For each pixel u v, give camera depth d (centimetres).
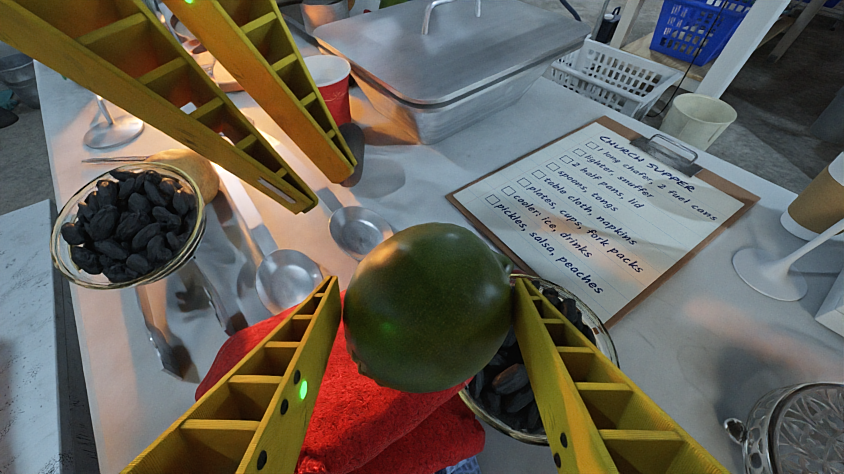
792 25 213.3
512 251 36.7
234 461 7.7
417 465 19.8
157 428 26.7
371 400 20.1
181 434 7.3
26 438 33.5
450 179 44.7
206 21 10.3
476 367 11.6
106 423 26.9
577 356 9.2
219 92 9.4
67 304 45.5
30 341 39.7
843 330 29.9
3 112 186.6
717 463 6.4
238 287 34.6
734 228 38.9
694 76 169.3
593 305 32.4
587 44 189.3
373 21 48.1
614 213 39.8
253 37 10.5
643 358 29.7
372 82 40.9
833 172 33.5
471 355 11.1
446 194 42.9
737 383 28.4
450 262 11.4
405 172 45.6
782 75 216.7
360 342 11.5
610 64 184.9
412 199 42.4
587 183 43.1
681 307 32.8
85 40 8.0
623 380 8.3
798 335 30.9
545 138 50.1
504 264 13.4
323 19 66.8
